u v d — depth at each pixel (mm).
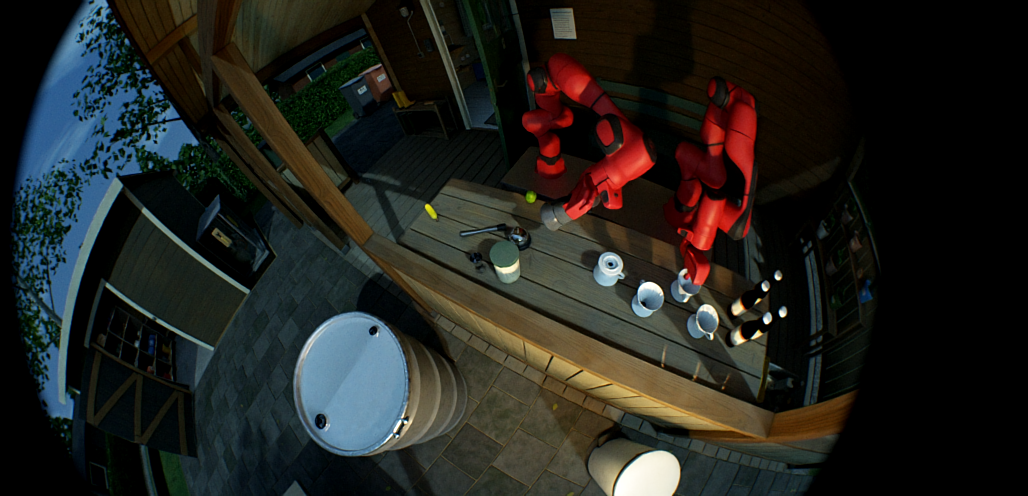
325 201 886
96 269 801
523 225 1024
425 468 1196
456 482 1090
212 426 1687
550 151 1128
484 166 2702
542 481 953
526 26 1675
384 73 5022
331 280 2432
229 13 231
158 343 2655
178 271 1898
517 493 949
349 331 1009
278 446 1457
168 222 1802
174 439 1227
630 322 658
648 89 1418
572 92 585
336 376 895
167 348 2719
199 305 2212
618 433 961
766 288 308
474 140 3091
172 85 737
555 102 876
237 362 2187
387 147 3787
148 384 1355
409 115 3323
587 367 551
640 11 943
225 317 2578
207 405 1903
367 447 668
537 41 1754
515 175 1356
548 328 653
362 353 928
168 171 2619
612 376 509
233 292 2636
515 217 1061
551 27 1554
